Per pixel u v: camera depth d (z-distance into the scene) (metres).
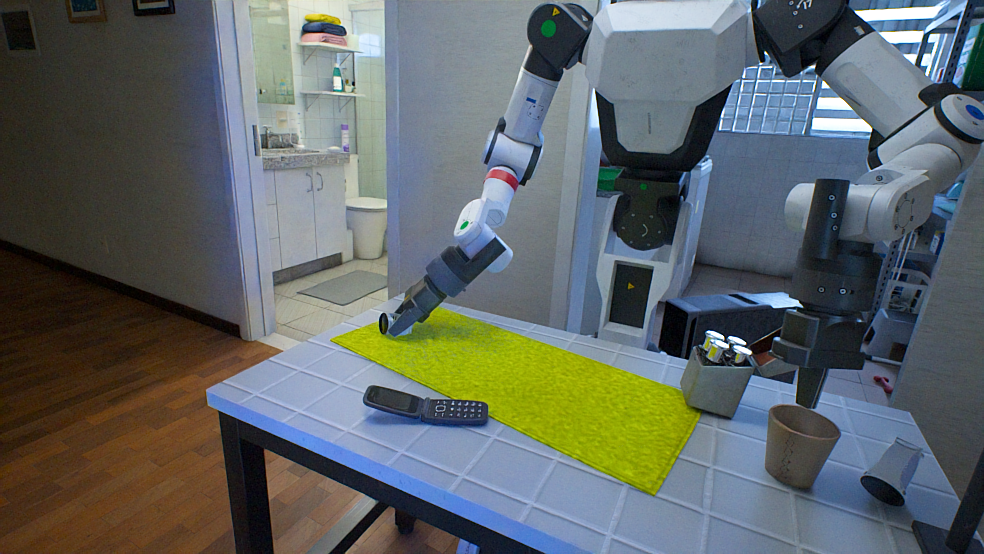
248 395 0.817
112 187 2.902
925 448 0.762
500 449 0.713
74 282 3.288
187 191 2.547
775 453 0.671
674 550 0.560
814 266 0.629
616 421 0.785
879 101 0.773
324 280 3.533
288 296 3.210
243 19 2.227
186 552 1.370
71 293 3.105
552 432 0.751
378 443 0.714
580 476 0.667
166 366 2.310
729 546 0.569
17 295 3.039
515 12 1.494
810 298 0.631
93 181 2.993
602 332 1.115
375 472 0.685
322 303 3.122
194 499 1.551
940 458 1.200
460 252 1.008
